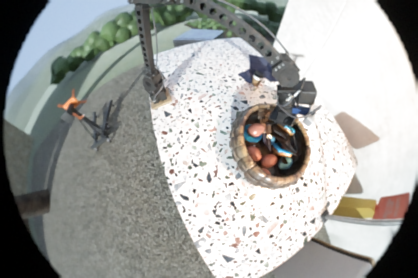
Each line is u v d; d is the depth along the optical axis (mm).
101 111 1754
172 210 1065
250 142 457
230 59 810
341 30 247
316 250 372
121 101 1838
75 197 922
